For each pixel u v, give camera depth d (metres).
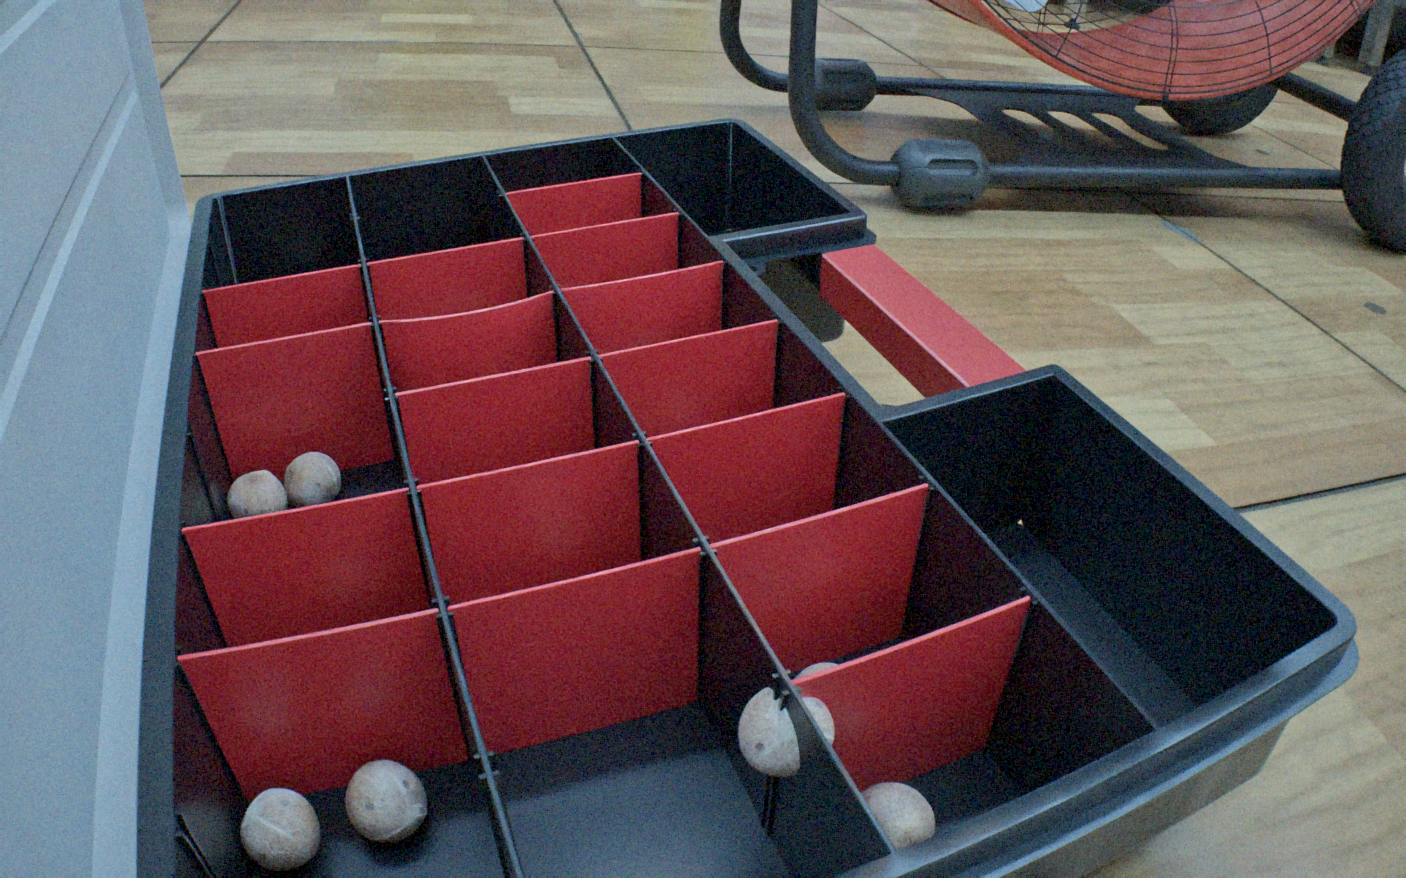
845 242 0.481
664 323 0.445
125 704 0.242
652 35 1.303
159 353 0.410
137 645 0.262
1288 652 0.254
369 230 0.555
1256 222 0.879
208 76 0.977
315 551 0.305
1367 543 0.433
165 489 0.300
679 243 0.495
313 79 0.991
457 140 0.853
